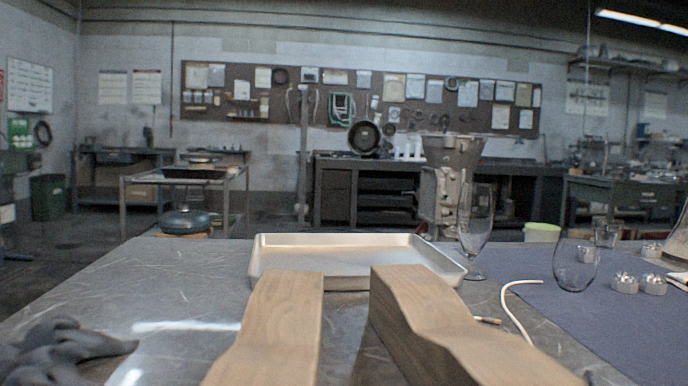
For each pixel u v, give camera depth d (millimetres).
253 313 429
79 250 3428
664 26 5149
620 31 6066
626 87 6191
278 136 5675
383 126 5770
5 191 3169
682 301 656
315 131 5725
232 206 5722
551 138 6141
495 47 5867
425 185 2831
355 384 430
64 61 4941
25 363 358
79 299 596
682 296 681
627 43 6104
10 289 2434
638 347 500
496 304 664
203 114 5498
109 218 4786
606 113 6196
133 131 5448
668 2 6113
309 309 440
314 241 978
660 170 5726
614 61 5610
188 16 5347
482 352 345
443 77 5803
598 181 3257
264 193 5750
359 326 571
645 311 622
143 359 450
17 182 4103
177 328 534
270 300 451
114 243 3732
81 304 579
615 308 639
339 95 5671
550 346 517
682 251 918
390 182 4853
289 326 413
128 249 881
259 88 5539
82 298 601
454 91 5846
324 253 924
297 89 5597
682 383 400
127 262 792
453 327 436
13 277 2641
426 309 466
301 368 313
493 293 715
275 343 389
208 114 5505
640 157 6372
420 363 409
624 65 5766
